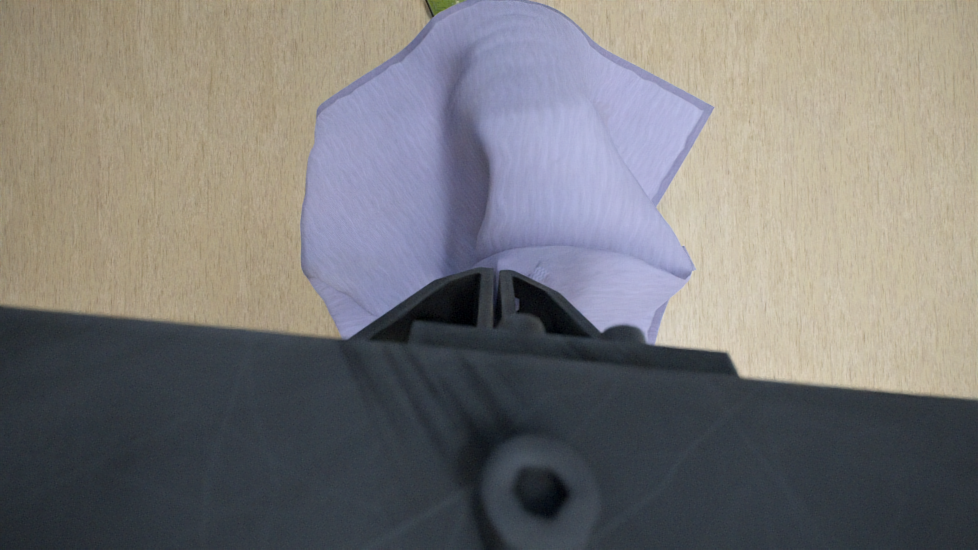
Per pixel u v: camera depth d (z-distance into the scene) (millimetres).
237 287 254
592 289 136
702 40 247
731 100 246
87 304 257
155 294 256
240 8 257
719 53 247
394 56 252
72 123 260
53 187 259
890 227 242
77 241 258
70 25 261
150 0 259
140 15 259
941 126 242
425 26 242
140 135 258
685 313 245
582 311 152
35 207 260
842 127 244
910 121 243
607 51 248
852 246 243
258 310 254
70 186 259
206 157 256
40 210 259
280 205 254
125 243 257
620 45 249
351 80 254
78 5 261
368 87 252
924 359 240
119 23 260
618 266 135
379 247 245
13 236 260
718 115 246
